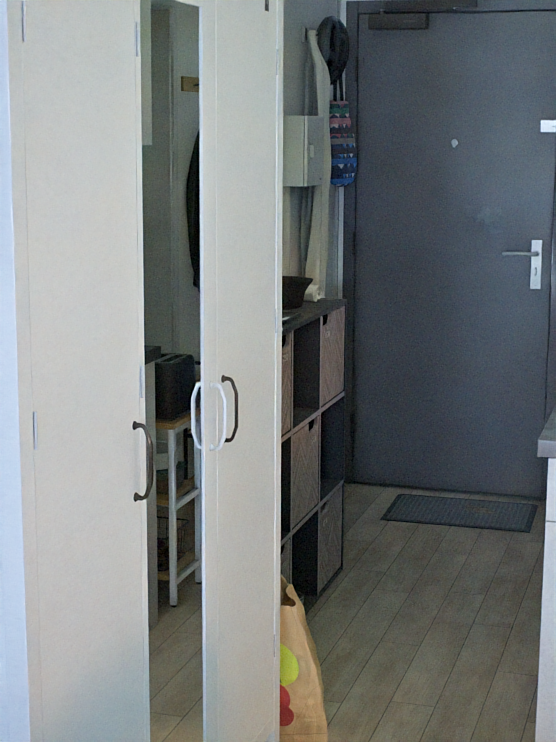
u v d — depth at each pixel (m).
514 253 5.394
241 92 2.704
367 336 5.713
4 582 1.922
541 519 5.324
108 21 2.076
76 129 1.992
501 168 5.417
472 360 5.592
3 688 1.965
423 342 5.643
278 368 3.061
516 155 5.389
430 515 5.354
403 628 4.157
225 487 2.755
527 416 5.563
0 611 1.943
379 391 5.740
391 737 3.409
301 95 5.078
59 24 1.917
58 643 2.037
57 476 2.000
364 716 3.531
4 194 1.813
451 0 5.328
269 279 2.961
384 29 5.436
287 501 3.992
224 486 2.749
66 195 1.973
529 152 5.371
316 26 5.220
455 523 5.246
